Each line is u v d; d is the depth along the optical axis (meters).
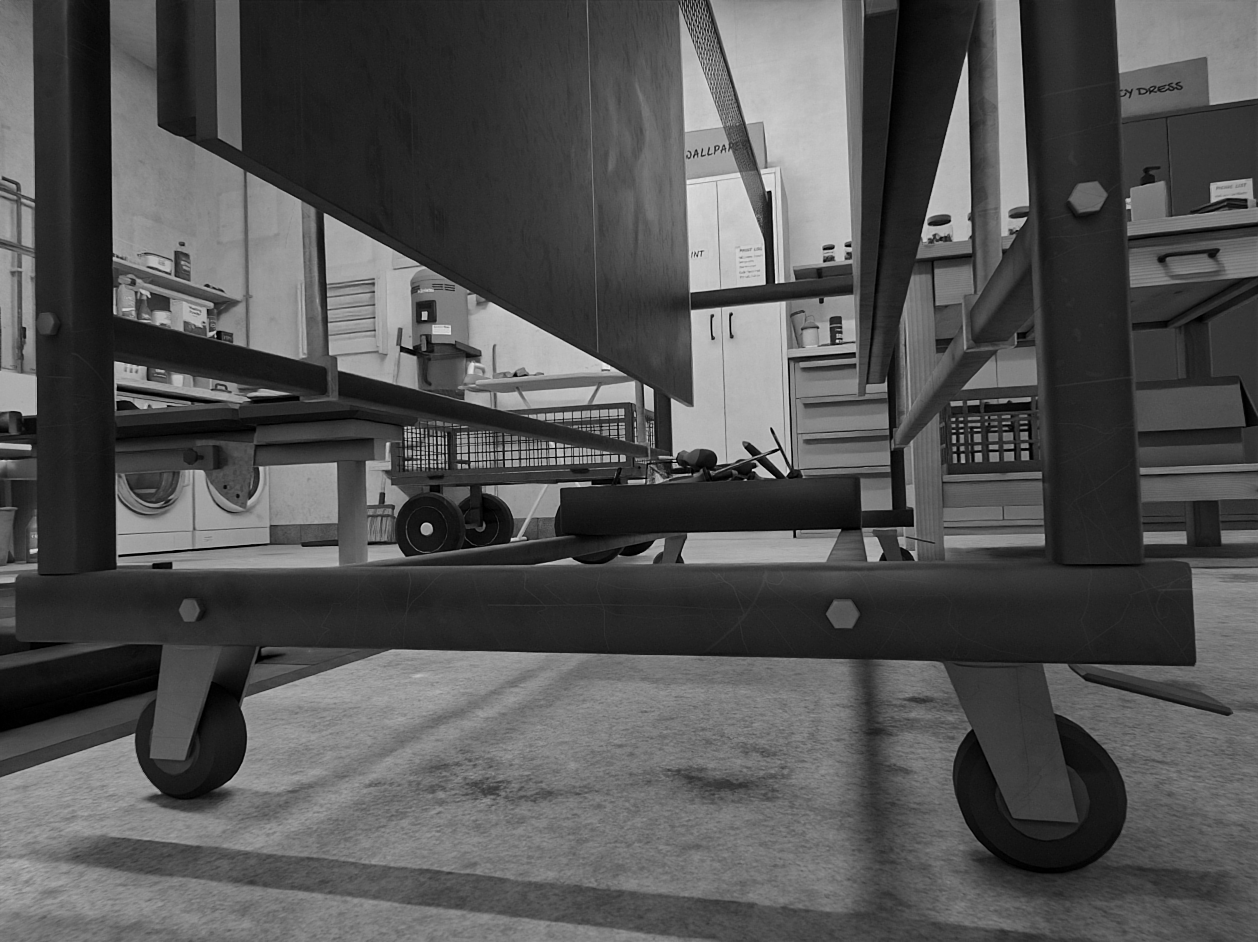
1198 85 3.468
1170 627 0.314
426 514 2.684
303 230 0.710
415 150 0.728
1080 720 0.652
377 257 5.064
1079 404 0.324
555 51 1.099
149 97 5.126
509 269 0.920
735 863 0.414
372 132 0.662
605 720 0.697
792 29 4.383
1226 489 2.015
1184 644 0.312
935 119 0.553
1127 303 0.321
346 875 0.414
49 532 0.471
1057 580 0.325
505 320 4.813
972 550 2.669
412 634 0.405
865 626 0.345
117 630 0.456
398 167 0.699
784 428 3.903
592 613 0.379
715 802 0.499
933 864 0.406
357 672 0.942
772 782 0.531
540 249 1.016
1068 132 0.327
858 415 3.797
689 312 1.949
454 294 4.615
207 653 0.518
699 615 0.365
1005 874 0.392
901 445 1.631
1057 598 0.325
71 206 0.474
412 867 0.421
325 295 0.711
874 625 0.344
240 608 0.433
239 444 2.013
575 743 0.632
